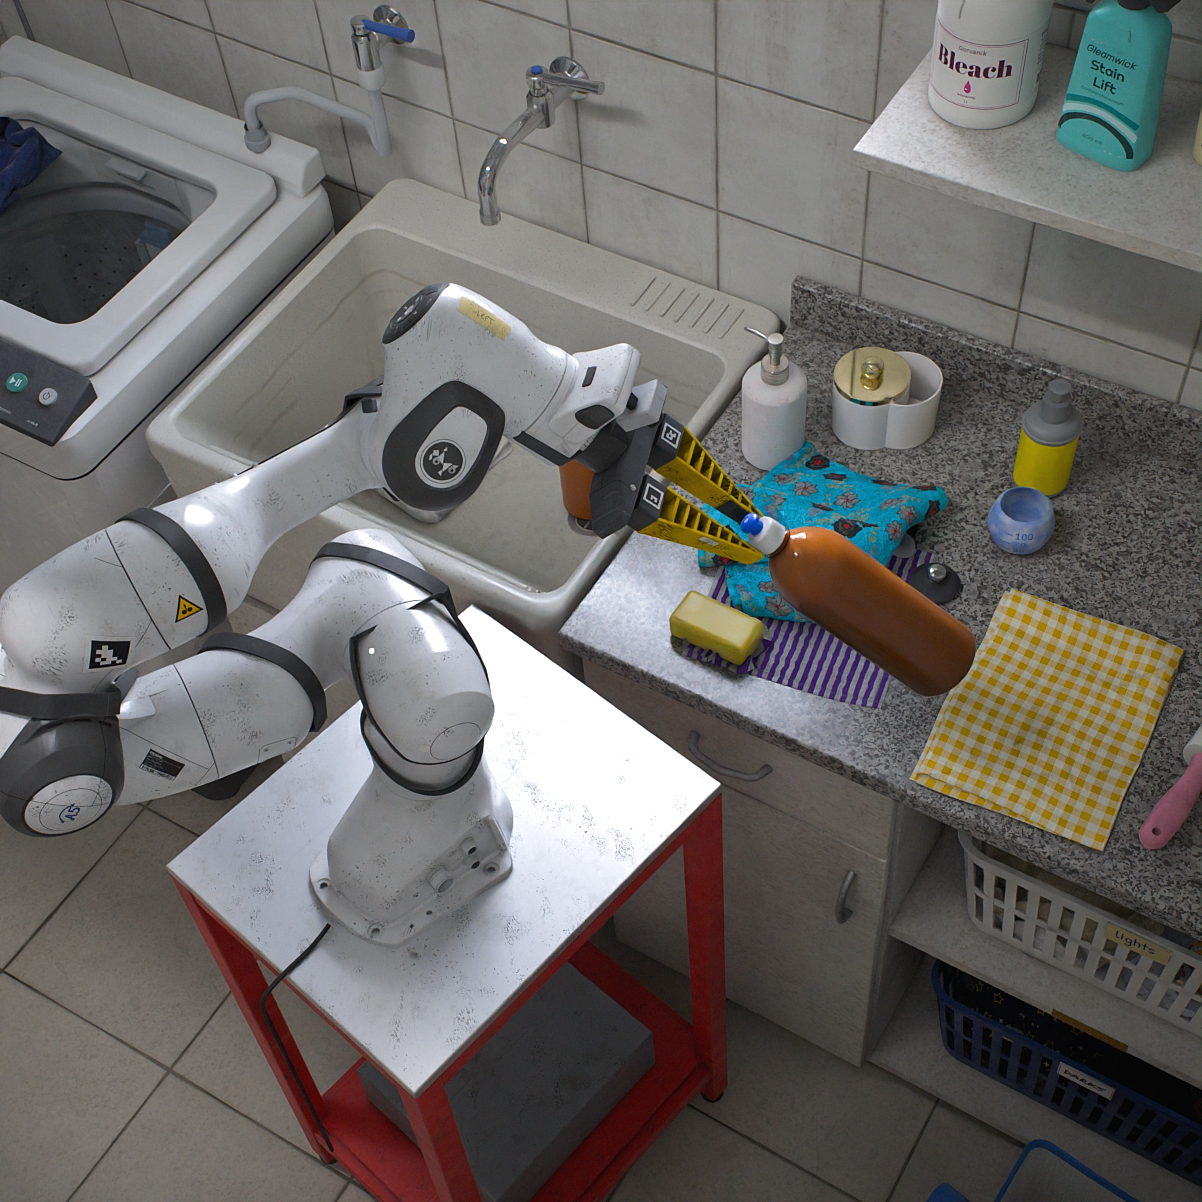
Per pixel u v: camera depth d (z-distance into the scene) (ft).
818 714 6.354
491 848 6.118
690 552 6.839
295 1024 8.875
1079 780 6.110
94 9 8.702
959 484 6.953
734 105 6.928
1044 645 6.450
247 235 7.911
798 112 6.783
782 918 7.573
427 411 4.708
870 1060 8.310
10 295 8.952
